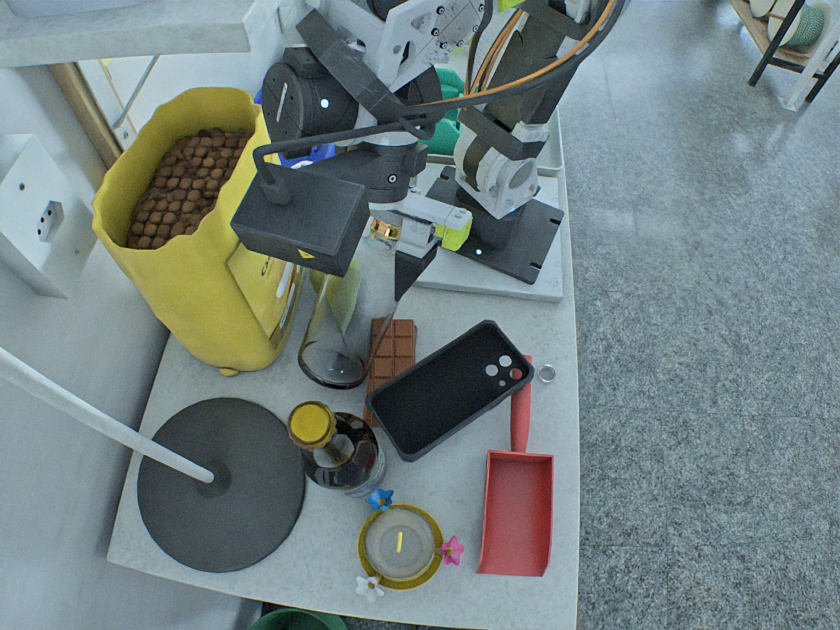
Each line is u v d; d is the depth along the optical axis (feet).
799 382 4.863
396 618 1.418
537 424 1.747
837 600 3.699
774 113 7.299
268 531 1.494
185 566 1.456
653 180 6.242
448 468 1.663
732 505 4.216
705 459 4.448
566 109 6.863
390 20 0.860
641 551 4.030
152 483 1.540
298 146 0.803
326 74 0.963
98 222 1.150
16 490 1.104
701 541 4.057
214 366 1.811
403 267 1.339
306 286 1.995
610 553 4.027
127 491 1.562
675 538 4.080
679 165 6.423
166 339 1.968
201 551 1.445
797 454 4.453
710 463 4.428
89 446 1.461
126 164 1.277
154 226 1.309
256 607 3.388
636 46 7.914
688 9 8.933
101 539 1.512
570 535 1.557
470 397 1.651
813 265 5.693
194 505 1.504
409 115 1.147
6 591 1.038
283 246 0.867
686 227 5.870
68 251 1.163
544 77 0.988
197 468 1.380
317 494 1.603
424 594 1.458
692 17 8.757
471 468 1.665
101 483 1.528
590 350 5.002
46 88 1.086
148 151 1.379
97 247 1.443
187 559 1.432
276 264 1.582
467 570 1.499
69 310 1.332
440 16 0.906
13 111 0.989
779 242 5.848
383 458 1.472
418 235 1.288
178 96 1.387
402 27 0.877
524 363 1.698
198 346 1.587
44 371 1.231
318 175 0.886
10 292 1.075
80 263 1.220
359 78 0.933
